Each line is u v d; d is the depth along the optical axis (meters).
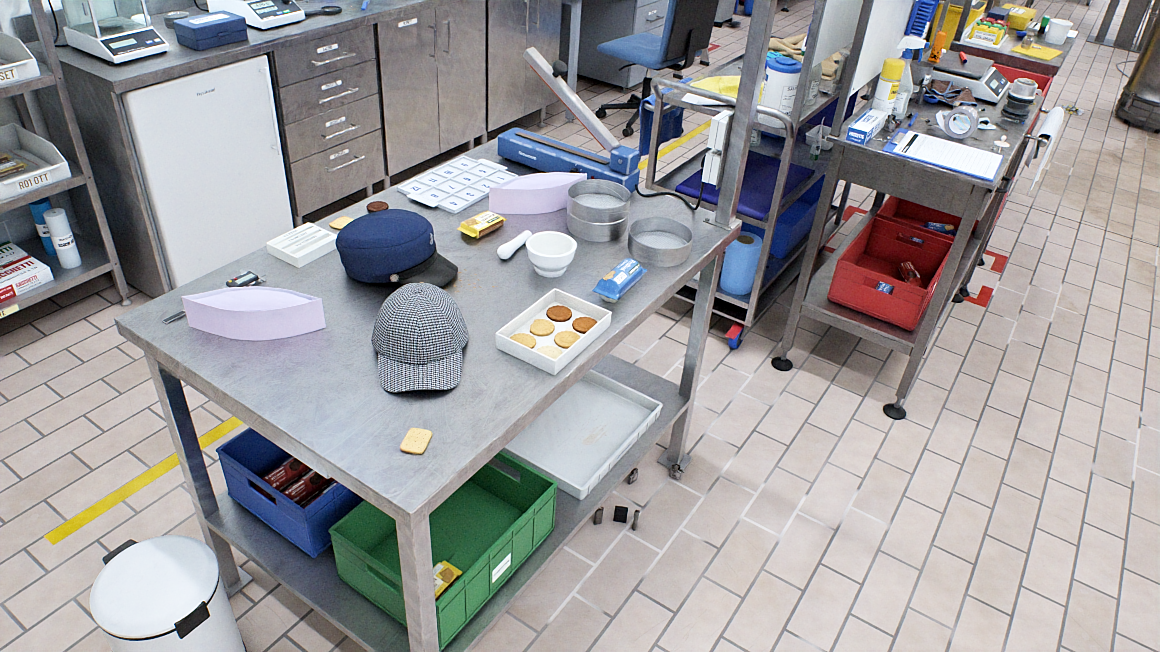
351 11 3.211
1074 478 2.544
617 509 2.261
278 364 1.457
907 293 2.582
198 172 2.824
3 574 2.007
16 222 2.901
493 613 1.706
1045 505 2.440
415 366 1.439
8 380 2.606
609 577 2.134
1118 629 2.081
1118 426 2.771
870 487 2.462
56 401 2.541
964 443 2.652
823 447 2.597
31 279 2.684
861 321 2.675
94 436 2.428
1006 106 2.692
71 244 2.783
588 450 2.121
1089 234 3.993
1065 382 2.963
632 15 4.898
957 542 2.301
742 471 2.487
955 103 2.694
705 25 4.399
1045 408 2.829
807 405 2.765
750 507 2.367
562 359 1.484
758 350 3.008
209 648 1.656
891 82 2.450
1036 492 2.484
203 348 1.481
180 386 1.657
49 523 2.149
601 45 4.537
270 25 2.946
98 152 2.716
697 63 5.850
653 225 1.924
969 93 2.743
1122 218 4.177
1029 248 3.823
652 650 1.964
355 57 3.232
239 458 1.878
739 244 2.849
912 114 2.614
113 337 2.828
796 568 2.194
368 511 1.737
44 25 2.387
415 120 3.670
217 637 1.672
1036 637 2.050
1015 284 3.533
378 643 1.630
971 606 2.120
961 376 2.954
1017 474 2.545
